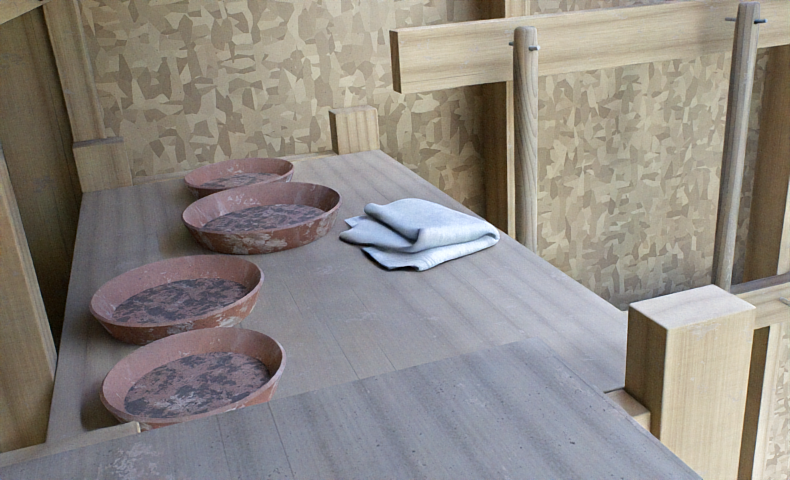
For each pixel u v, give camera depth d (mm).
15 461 351
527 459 234
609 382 490
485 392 270
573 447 238
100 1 1047
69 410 500
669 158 1469
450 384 276
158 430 261
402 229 730
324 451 244
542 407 259
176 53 1102
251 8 1117
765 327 1603
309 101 1191
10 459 352
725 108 1476
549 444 240
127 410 484
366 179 968
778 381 1789
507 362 288
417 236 699
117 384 500
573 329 559
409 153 1279
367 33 1188
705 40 1257
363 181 961
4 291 511
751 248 1599
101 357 565
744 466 1747
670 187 1493
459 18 1232
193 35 1102
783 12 1292
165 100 1118
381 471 232
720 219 1330
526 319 579
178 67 1109
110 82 1084
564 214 1428
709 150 1496
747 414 1705
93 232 839
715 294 465
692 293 469
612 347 531
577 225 1446
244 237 725
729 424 472
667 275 1565
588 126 1383
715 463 480
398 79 1105
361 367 527
